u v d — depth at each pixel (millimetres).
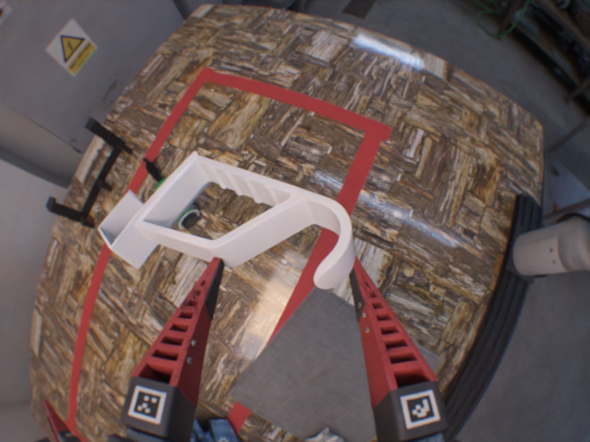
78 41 557
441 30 1654
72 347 493
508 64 1542
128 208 213
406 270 472
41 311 524
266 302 484
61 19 424
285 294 484
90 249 543
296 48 605
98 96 802
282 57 601
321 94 565
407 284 466
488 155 501
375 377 96
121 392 460
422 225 486
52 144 858
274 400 439
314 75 579
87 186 584
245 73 600
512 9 1187
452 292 452
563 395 894
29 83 455
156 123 596
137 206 220
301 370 450
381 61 576
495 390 1071
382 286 471
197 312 115
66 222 570
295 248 500
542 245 322
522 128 506
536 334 1106
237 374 458
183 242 160
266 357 460
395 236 487
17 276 813
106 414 445
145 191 557
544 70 1512
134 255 190
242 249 157
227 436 392
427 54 574
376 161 521
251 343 470
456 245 471
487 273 450
